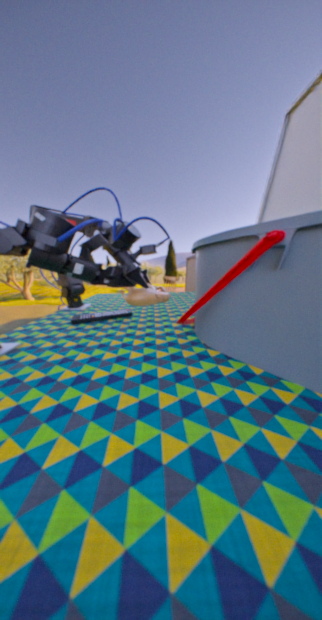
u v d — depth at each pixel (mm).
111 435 138
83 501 99
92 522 90
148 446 129
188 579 73
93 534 86
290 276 154
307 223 126
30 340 332
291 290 158
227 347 250
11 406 170
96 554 80
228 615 65
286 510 93
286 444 128
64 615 66
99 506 96
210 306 251
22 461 120
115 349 287
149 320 447
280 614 65
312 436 134
